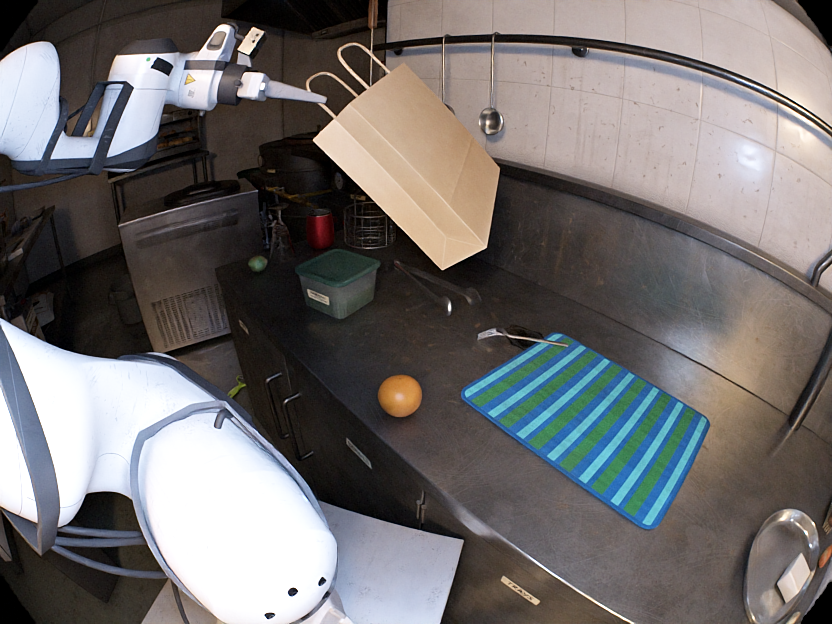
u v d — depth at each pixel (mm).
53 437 112
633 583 369
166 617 338
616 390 702
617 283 895
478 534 495
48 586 533
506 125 1012
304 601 165
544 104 901
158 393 220
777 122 458
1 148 133
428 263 1173
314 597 173
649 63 646
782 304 566
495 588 536
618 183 840
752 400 650
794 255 536
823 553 195
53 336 1578
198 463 187
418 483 569
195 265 1819
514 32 860
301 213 2664
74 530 137
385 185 502
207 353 1970
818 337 492
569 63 797
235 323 1148
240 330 1123
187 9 2494
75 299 2416
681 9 502
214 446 203
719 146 608
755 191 576
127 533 180
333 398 697
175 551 152
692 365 771
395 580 467
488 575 536
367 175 494
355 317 908
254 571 150
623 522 459
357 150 475
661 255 782
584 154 879
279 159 2479
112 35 2042
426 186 483
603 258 903
